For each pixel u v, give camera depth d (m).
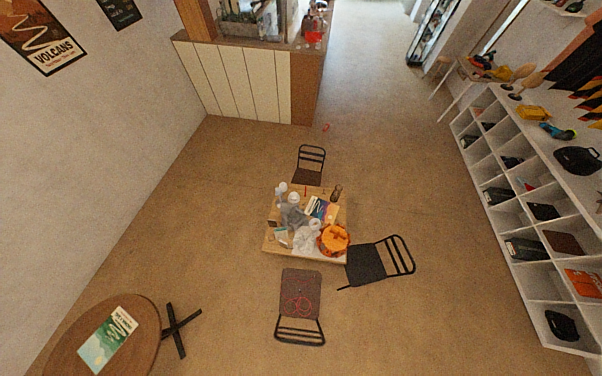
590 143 1.770
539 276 1.891
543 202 1.953
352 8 6.809
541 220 1.831
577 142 1.859
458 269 1.983
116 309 1.141
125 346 1.052
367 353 1.604
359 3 7.156
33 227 1.426
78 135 1.606
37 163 1.394
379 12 6.599
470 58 2.887
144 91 2.131
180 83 2.639
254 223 2.236
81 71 1.559
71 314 1.728
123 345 1.054
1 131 1.213
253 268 1.963
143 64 2.070
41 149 1.403
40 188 1.430
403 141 3.039
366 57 4.669
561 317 1.613
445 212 2.348
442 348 1.629
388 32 5.590
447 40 3.621
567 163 1.702
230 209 2.333
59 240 1.592
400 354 1.604
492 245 2.128
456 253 2.074
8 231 1.308
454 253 2.073
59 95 1.452
